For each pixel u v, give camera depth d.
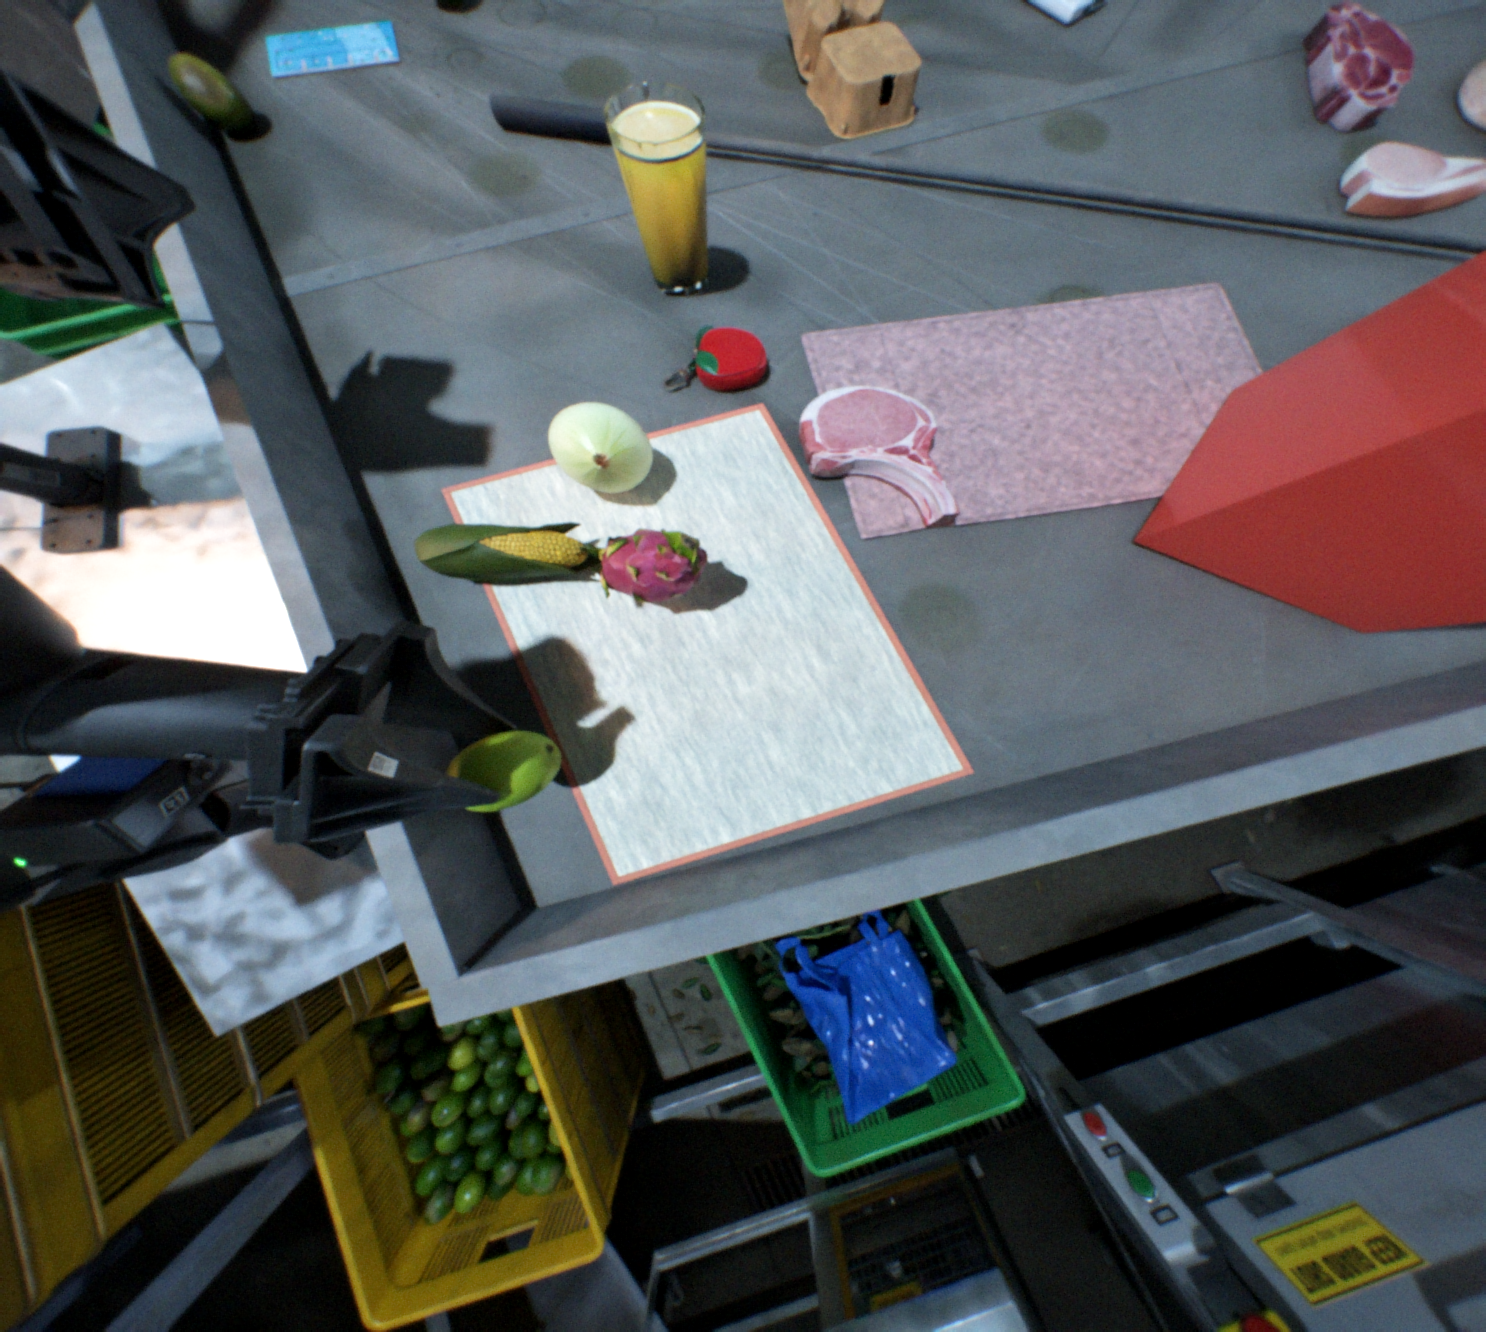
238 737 0.156
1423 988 0.669
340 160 0.412
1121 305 0.383
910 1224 0.556
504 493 0.357
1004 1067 0.666
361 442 0.368
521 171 0.410
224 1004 0.360
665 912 0.260
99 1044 0.428
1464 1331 0.374
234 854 0.378
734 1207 0.883
